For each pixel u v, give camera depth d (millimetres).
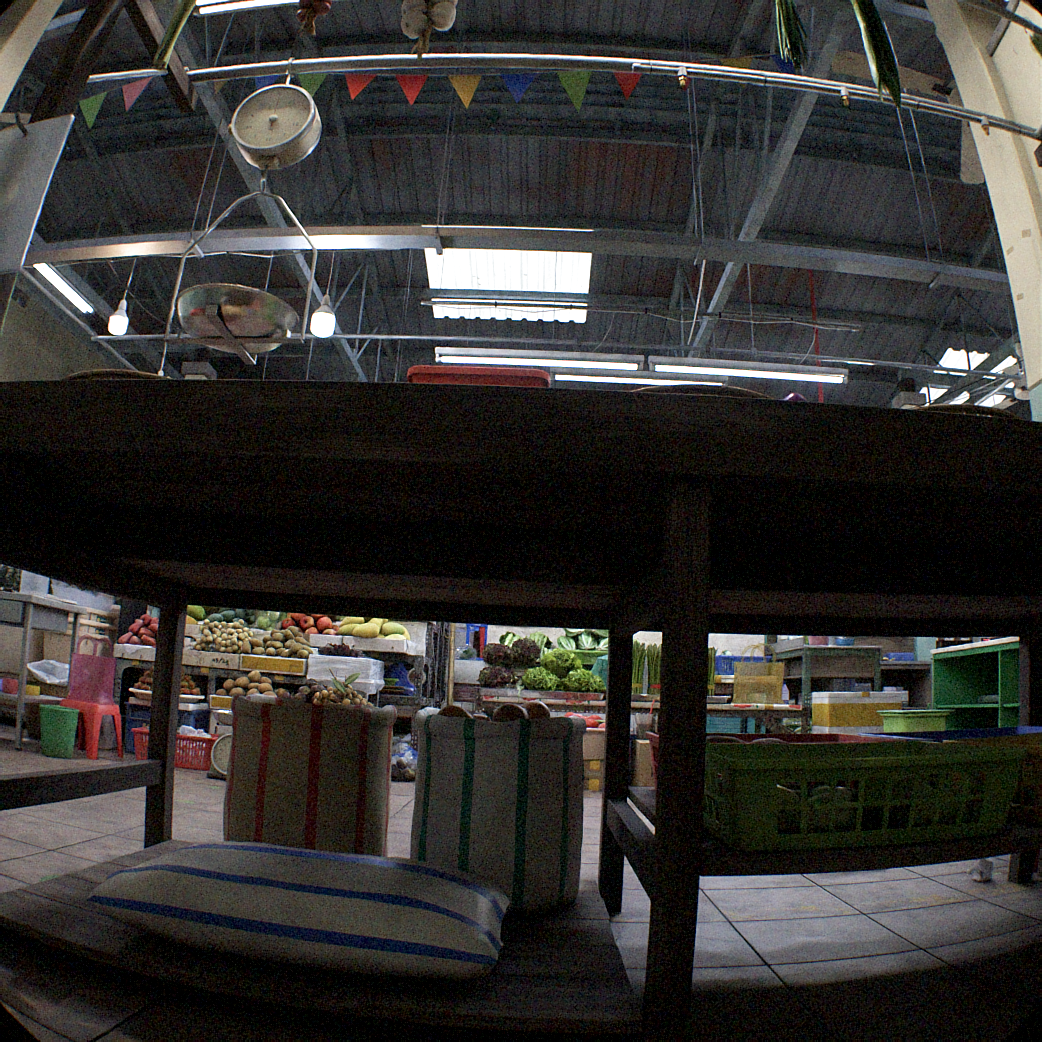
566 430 987
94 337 5458
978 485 961
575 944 1179
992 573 1356
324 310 4123
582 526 1366
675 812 904
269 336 1539
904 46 5382
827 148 7063
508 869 1321
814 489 1173
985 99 1950
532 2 5473
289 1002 870
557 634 5175
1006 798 935
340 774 1389
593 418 990
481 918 995
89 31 1207
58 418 1008
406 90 3591
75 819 1943
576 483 1202
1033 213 1794
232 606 1807
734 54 5687
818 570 1366
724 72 1659
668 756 919
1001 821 932
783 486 1170
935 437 976
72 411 1010
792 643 4678
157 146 7241
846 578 1362
